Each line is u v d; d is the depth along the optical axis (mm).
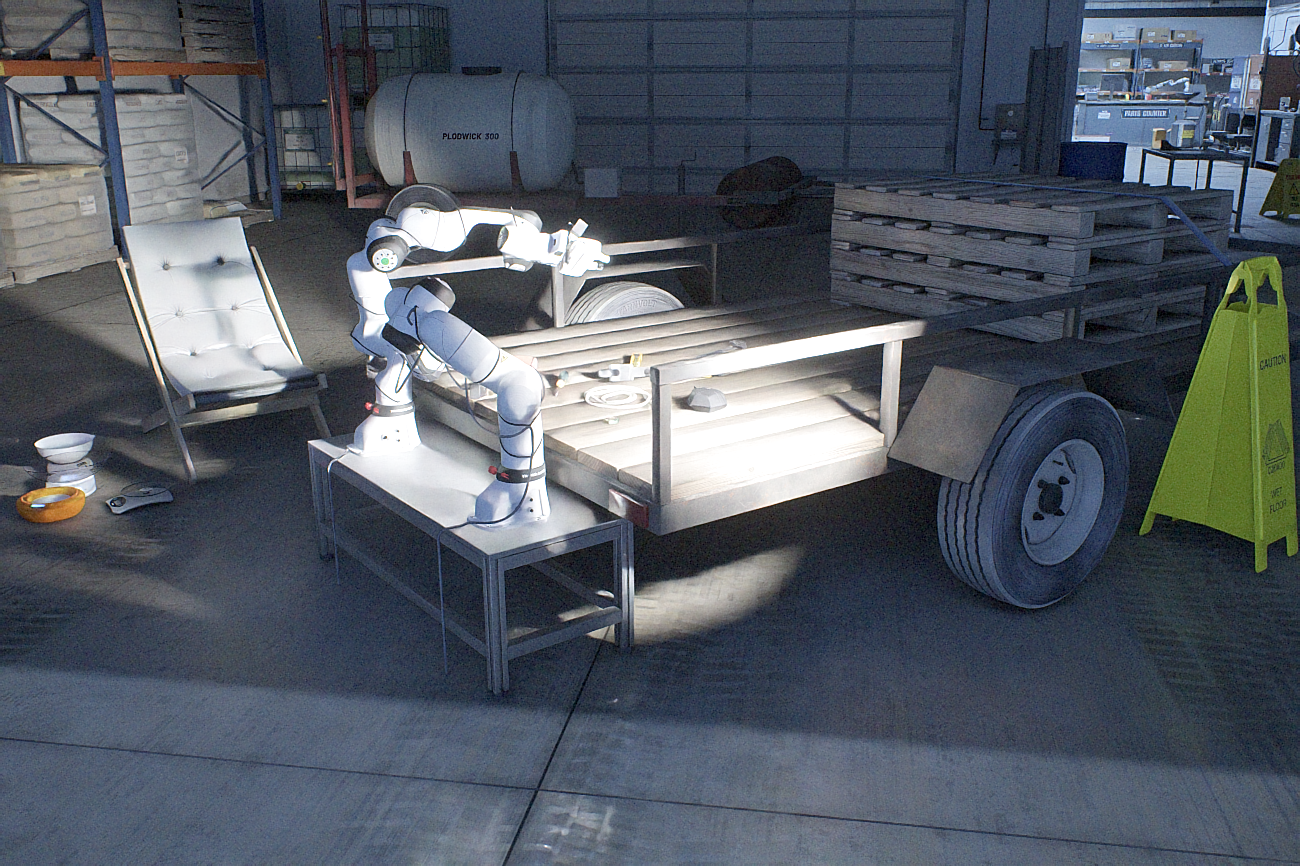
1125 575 3684
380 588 3615
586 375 3888
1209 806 2527
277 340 5021
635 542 3960
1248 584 3616
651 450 3118
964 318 3319
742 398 3606
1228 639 3267
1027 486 3235
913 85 14088
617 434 3254
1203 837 2426
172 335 4840
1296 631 3312
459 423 3664
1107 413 3372
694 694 2992
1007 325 4346
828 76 14218
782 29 14150
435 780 2638
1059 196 4374
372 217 12916
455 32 14884
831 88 14252
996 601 3508
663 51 14452
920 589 3591
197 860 2369
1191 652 3196
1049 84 11024
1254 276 3588
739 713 2902
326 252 10406
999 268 4421
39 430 5237
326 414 5461
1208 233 4575
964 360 3327
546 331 4552
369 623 3386
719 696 2981
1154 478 4557
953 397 3186
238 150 14162
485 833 2449
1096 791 2582
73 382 6051
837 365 4014
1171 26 24097
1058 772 2652
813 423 3368
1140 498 4345
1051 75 10935
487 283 8839
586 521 3053
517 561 2901
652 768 2675
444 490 3284
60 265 9295
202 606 3498
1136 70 24387
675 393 3673
